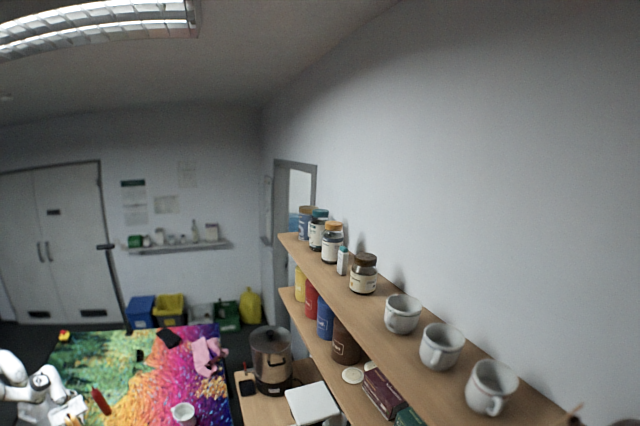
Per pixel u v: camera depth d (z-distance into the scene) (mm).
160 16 509
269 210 2367
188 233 2771
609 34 183
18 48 345
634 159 203
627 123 202
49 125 1686
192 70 1245
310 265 848
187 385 1176
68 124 1805
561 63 273
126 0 403
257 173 2930
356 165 915
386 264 788
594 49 215
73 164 1947
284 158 1832
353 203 954
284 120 1799
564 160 307
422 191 627
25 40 329
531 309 373
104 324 2499
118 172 2234
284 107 1791
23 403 549
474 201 487
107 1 376
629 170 212
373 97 780
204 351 1405
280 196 2197
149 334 1499
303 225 1059
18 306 1841
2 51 327
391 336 520
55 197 1920
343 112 973
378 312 608
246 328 3004
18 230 1728
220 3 600
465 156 496
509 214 414
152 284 2719
